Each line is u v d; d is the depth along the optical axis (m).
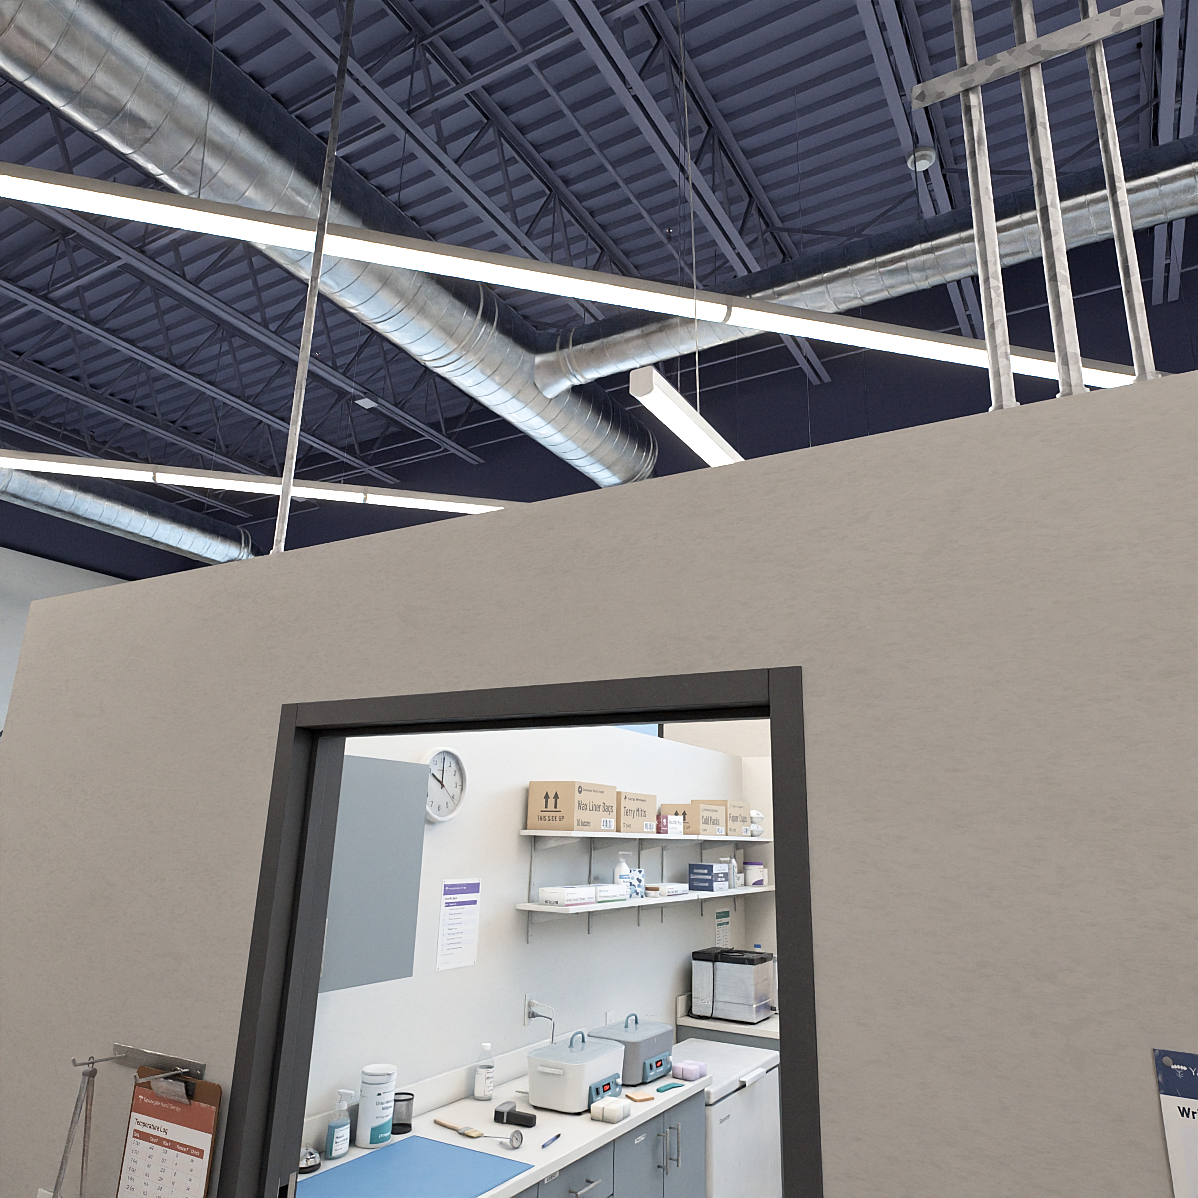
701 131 4.794
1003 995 0.945
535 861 3.704
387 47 4.354
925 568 1.101
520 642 1.395
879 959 1.015
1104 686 0.970
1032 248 3.356
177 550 7.159
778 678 1.158
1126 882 0.915
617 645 1.302
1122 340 5.359
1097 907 0.922
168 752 1.776
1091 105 4.609
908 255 3.514
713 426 6.692
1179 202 3.112
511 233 4.764
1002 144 4.855
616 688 1.279
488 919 3.413
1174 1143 0.842
